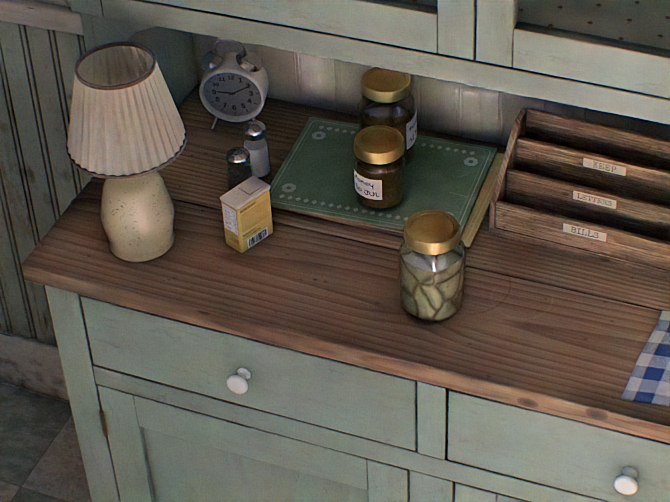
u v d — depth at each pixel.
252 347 2.101
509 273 2.089
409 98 2.222
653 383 1.920
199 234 2.175
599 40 1.799
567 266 2.094
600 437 1.957
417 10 1.862
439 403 2.030
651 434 1.884
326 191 2.212
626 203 2.075
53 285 2.141
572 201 2.112
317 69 2.349
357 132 2.316
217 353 2.136
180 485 2.378
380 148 2.121
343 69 2.330
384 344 1.994
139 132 1.977
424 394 2.030
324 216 2.175
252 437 2.222
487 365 1.958
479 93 2.263
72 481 2.978
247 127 2.218
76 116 1.992
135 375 2.237
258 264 2.122
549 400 1.914
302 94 2.391
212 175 2.276
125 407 2.293
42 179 2.773
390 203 2.168
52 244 2.171
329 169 2.251
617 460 1.971
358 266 2.111
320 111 2.388
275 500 2.310
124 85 1.942
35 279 2.148
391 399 2.060
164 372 2.206
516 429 2.005
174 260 2.135
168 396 2.237
